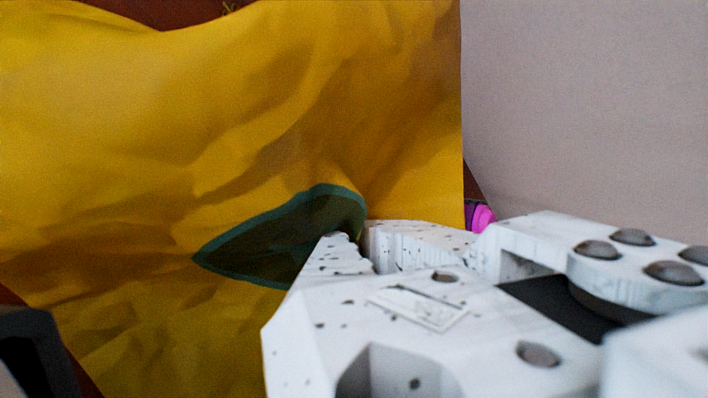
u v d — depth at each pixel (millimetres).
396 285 58
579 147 310
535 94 282
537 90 278
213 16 148
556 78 263
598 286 54
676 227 348
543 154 334
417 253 101
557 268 63
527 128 315
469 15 248
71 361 122
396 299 54
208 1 145
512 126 319
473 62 279
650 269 52
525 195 399
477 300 53
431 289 57
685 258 56
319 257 92
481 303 53
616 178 324
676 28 207
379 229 116
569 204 382
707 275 51
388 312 51
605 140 293
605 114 273
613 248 58
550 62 254
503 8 235
